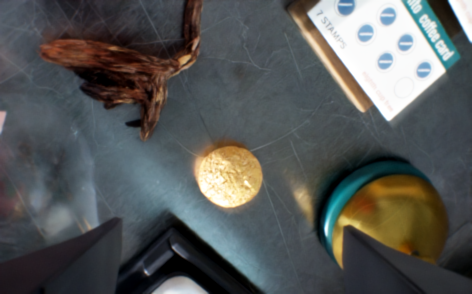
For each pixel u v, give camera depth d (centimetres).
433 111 37.0
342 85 33.8
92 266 15.4
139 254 35.5
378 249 15.8
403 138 37.2
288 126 34.6
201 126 33.1
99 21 29.3
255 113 33.7
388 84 32.5
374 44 31.3
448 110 37.2
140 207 34.2
